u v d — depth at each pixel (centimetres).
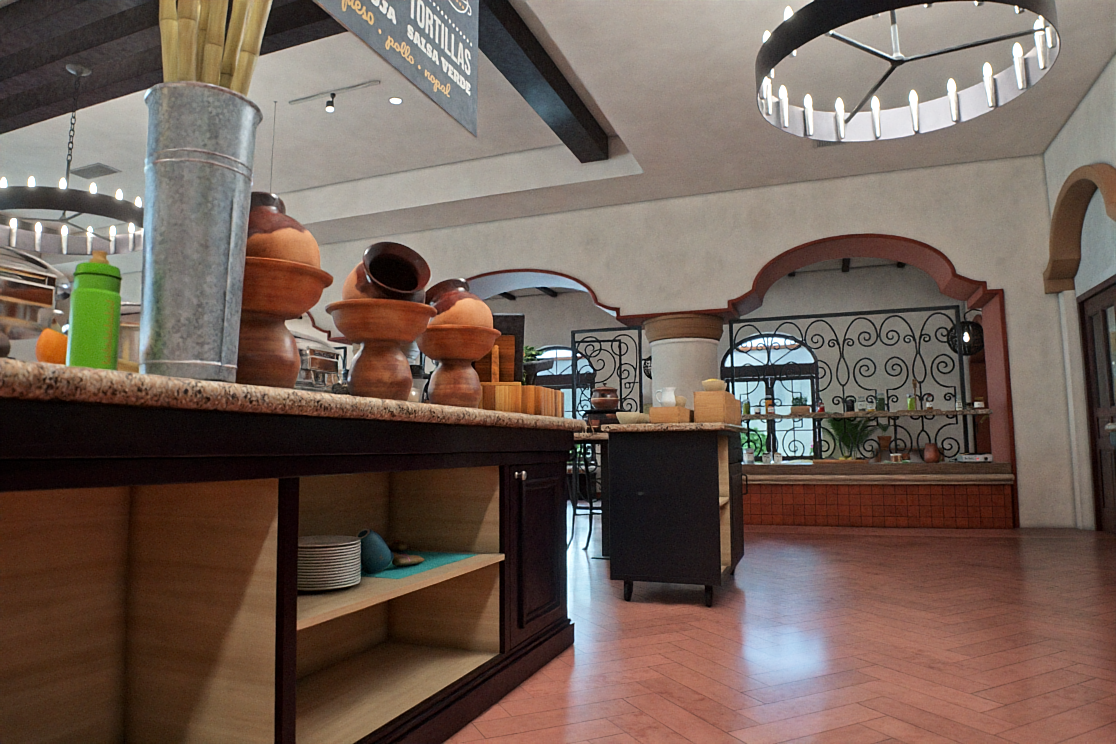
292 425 143.3
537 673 252.4
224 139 125.1
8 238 551.2
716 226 783.1
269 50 531.1
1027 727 191.6
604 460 524.0
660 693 230.1
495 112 691.3
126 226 1008.1
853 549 539.0
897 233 714.5
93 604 150.2
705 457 358.9
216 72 128.0
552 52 584.4
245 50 131.2
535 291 1159.3
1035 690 220.6
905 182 716.3
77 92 543.9
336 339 950.2
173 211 120.7
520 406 251.2
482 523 243.4
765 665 257.7
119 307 114.9
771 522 713.9
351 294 185.9
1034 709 204.5
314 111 682.9
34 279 145.8
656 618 332.6
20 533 136.6
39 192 472.7
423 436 190.1
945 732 191.2
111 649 153.4
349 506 236.2
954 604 346.2
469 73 250.3
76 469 101.5
